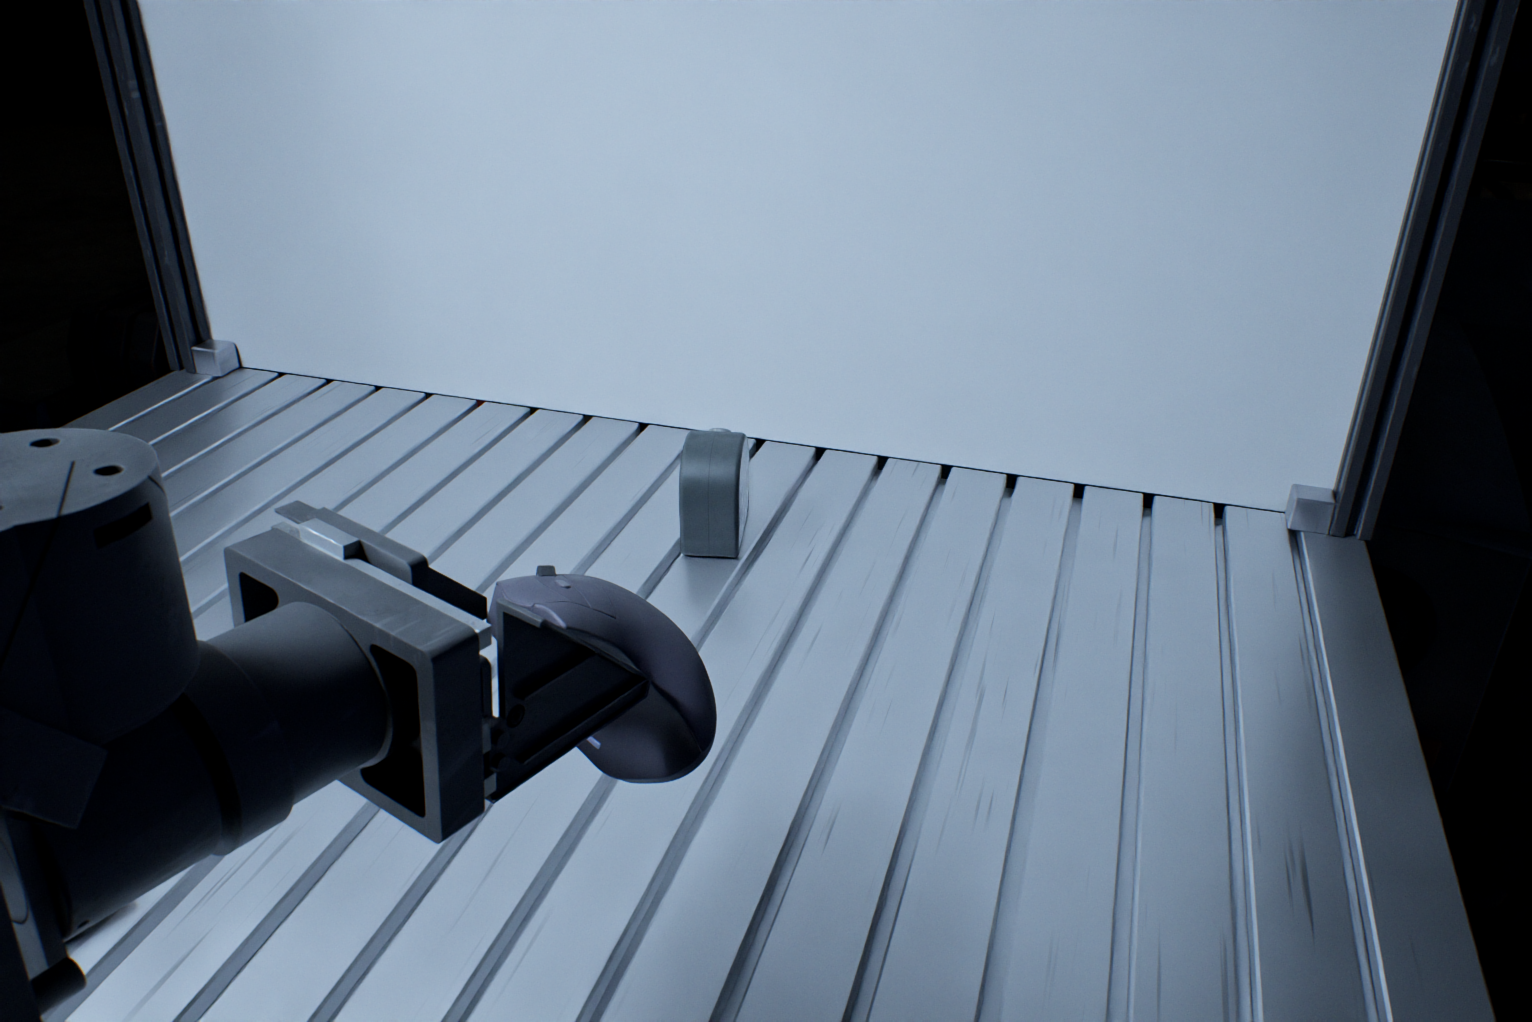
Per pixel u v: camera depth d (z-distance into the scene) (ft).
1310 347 2.789
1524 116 19.979
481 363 3.494
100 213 16.242
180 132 3.437
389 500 2.979
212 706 1.044
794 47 2.824
